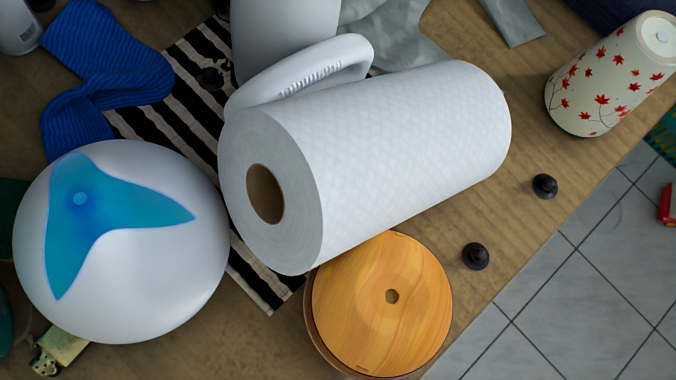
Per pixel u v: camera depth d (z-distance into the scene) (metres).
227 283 0.504
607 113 0.554
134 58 0.556
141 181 0.368
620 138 0.618
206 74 0.549
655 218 1.618
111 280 0.359
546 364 1.432
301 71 0.411
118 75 0.529
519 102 0.613
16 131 0.520
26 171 0.509
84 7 0.554
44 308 0.388
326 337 0.420
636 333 1.496
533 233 0.566
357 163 0.359
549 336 1.457
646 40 0.489
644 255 1.574
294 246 0.374
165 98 0.551
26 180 0.507
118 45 0.558
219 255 0.434
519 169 0.587
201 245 0.406
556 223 0.573
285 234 0.378
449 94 0.441
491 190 0.574
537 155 0.595
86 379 0.462
